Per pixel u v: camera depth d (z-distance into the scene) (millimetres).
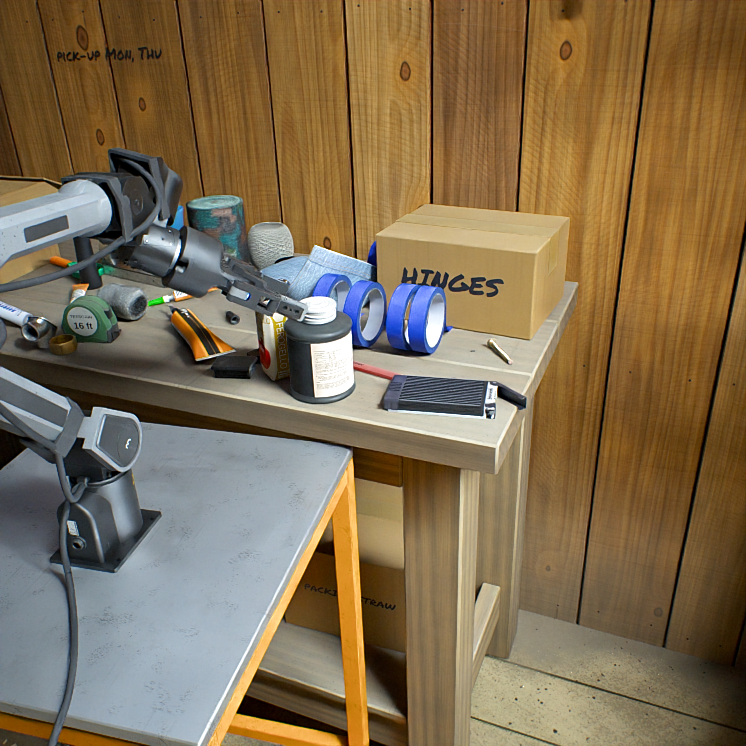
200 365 1097
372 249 1261
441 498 1010
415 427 921
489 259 1106
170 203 853
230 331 1204
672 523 1510
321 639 1416
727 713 1504
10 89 1695
